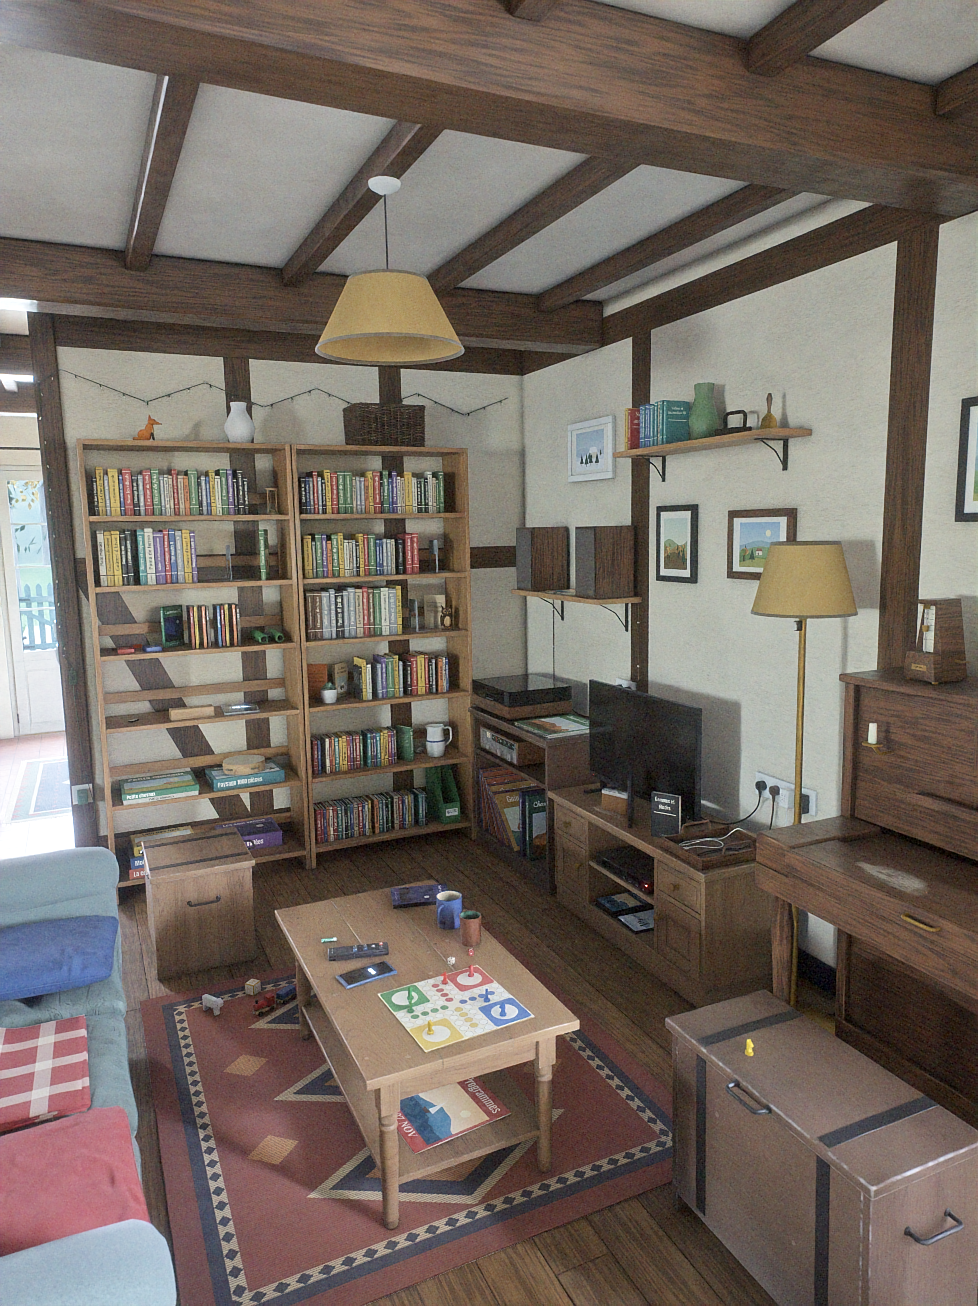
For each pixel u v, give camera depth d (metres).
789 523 3.110
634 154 2.002
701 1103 2.034
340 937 2.687
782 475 3.155
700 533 3.586
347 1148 2.395
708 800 3.669
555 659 4.763
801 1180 1.761
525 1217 2.148
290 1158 2.363
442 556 4.765
